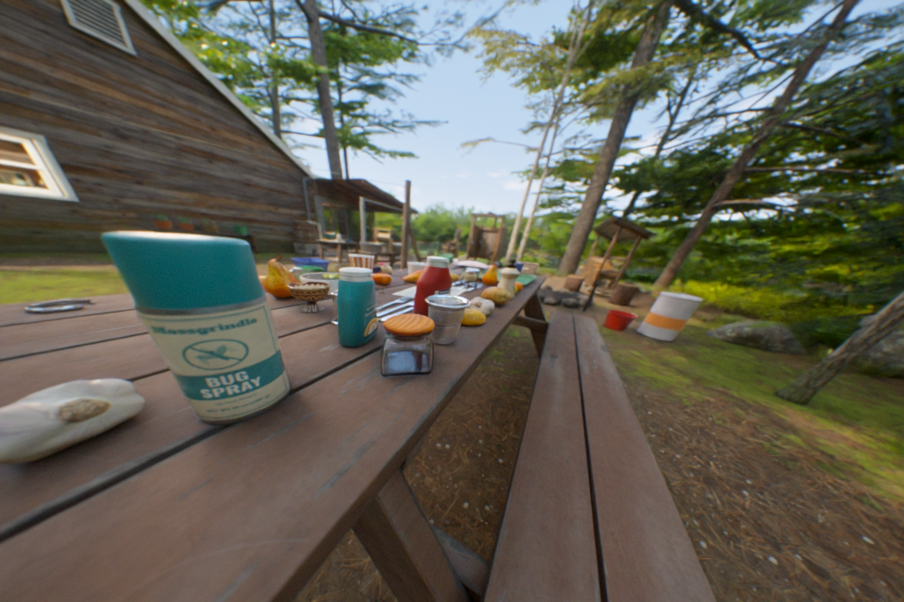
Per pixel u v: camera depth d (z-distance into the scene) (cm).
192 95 401.6
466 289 83.7
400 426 20.1
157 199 404.2
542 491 39.2
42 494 12.9
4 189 292.4
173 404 20.0
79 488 13.4
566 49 743.9
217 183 465.1
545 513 35.9
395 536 23.5
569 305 313.9
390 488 23.4
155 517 12.4
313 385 24.2
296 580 11.3
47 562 10.5
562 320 141.1
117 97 340.9
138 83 352.5
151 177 391.0
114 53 328.5
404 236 362.8
